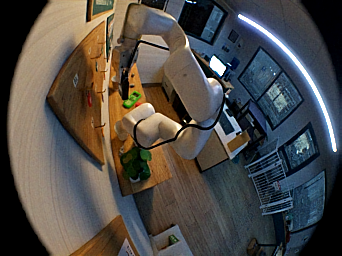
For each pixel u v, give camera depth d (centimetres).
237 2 88.1
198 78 20.0
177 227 101.4
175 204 129.7
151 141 37.4
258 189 191.6
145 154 50.9
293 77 116.9
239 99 266.1
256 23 72.1
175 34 23.9
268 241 100.8
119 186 50.1
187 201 137.1
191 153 28.0
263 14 62.1
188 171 164.2
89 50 18.8
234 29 170.8
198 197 145.3
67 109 10.1
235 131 140.4
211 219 129.2
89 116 21.6
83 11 8.7
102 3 17.4
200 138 28.3
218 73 138.4
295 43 41.5
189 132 29.2
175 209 125.6
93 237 7.3
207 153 144.3
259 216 148.0
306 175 88.3
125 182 52.6
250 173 200.2
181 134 31.6
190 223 119.0
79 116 15.0
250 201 166.3
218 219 131.4
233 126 144.8
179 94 23.3
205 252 93.2
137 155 47.7
